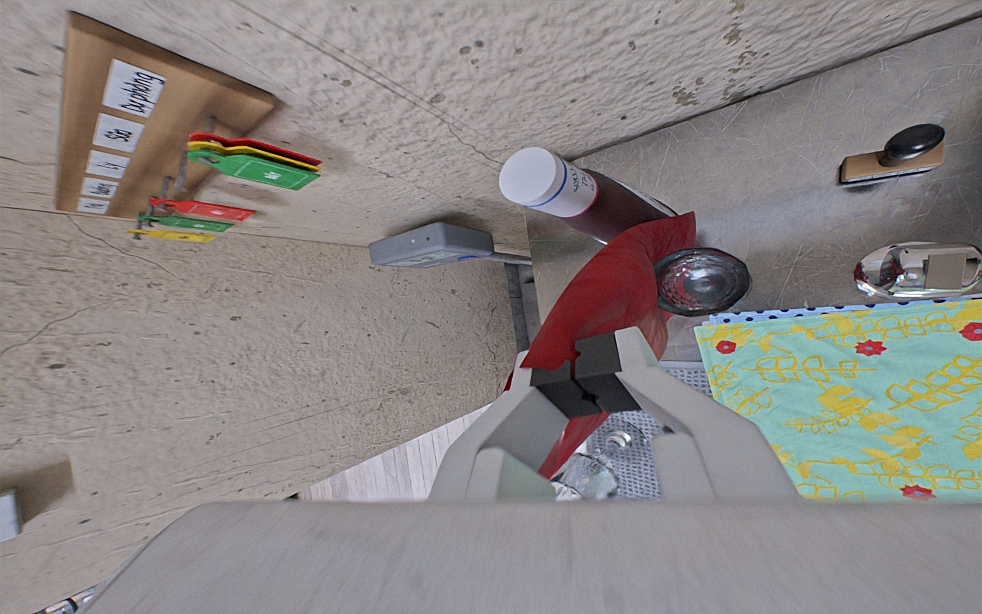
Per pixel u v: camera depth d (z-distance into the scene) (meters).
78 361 0.488
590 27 0.238
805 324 0.305
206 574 0.055
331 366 0.781
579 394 0.071
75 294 0.493
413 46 0.242
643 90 0.316
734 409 0.340
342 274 0.829
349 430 0.798
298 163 0.311
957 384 0.255
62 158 0.326
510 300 1.406
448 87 0.289
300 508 0.060
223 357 0.623
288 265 0.731
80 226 0.504
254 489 0.638
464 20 0.224
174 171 0.370
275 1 0.200
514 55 0.259
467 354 1.161
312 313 0.760
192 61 0.236
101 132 0.290
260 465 0.650
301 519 0.056
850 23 0.255
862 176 0.268
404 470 2.116
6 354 0.442
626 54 0.267
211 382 0.605
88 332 0.499
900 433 0.275
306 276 0.759
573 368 0.072
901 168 0.255
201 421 0.588
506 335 1.362
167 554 0.065
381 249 0.666
